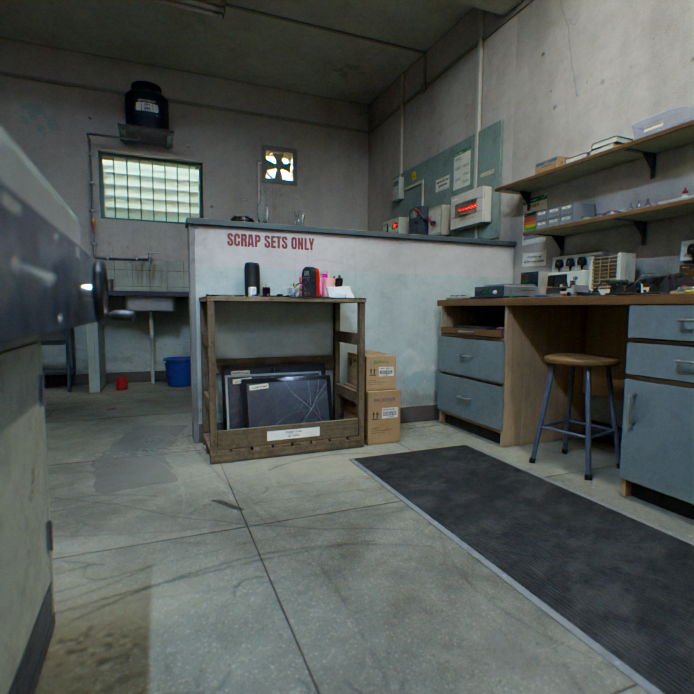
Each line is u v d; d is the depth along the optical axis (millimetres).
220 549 1378
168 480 1926
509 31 3107
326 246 2634
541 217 2714
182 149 4443
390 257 2788
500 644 993
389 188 4728
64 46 3988
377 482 1918
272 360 2543
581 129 2612
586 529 1513
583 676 908
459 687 880
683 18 2101
